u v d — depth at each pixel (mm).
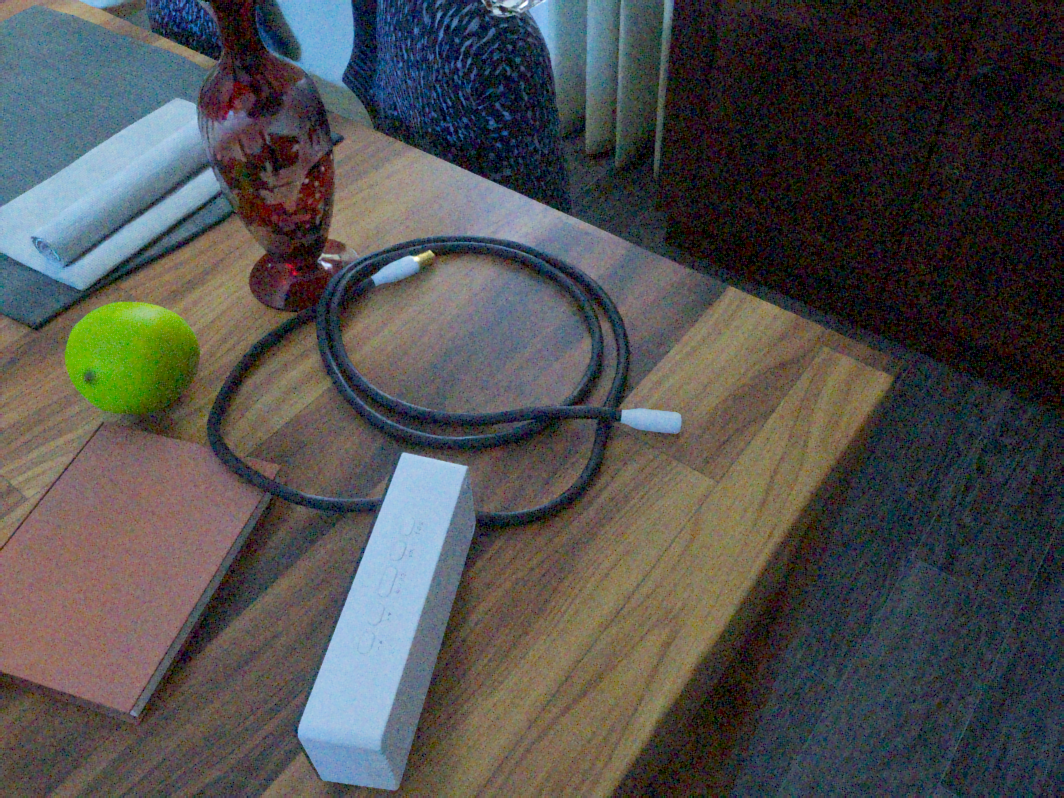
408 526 420
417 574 404
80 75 812
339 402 547
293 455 521
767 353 565
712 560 468
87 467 501
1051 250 1316
